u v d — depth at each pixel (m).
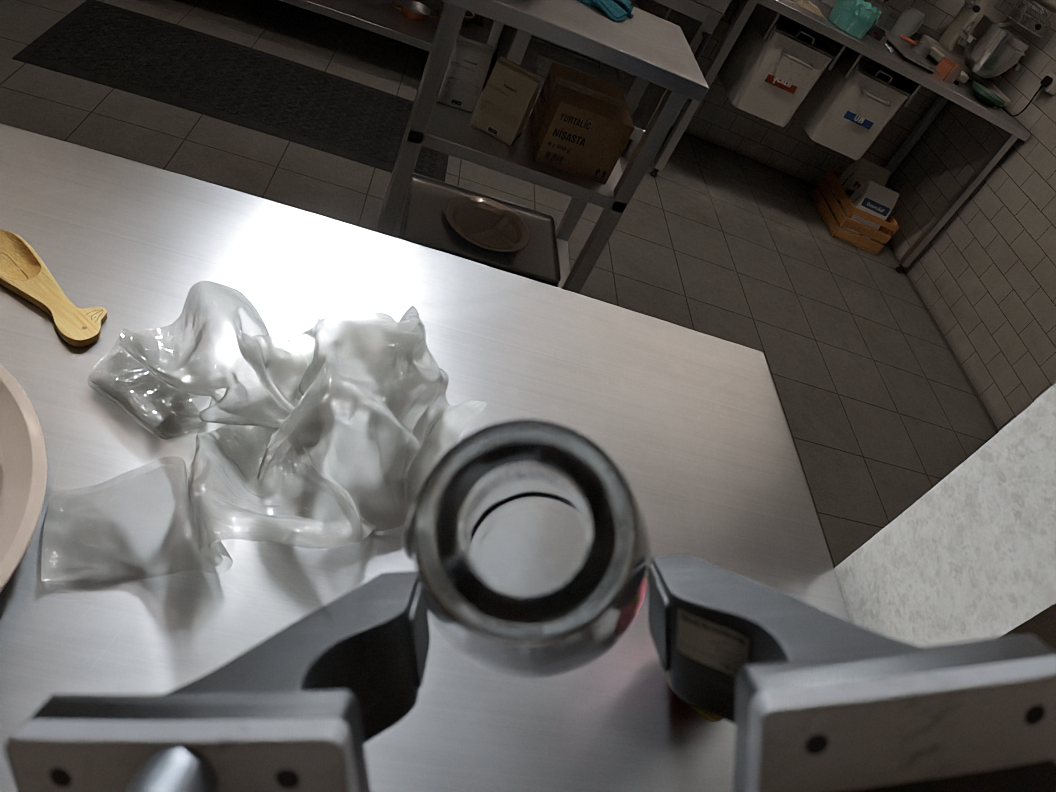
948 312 3.453
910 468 2.559
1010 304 3.111
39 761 0.082
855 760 0.085
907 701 0.084
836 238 3.734
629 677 0.458
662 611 0.144
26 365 0.439
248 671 0.115
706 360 0.728
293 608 0.406
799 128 3.899
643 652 0.474
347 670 0.128
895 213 3.988
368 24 2.845
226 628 0.384
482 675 0.422
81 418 0.431
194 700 0.090
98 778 0.082
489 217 2.154
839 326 3.076
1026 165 3.183
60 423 0.424
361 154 2.561
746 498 0.613
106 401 0.446
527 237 2.124
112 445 0.428
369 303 0.599
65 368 0.449
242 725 0.085
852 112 3.152
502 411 0.574
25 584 0.356
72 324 0.464
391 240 0.666
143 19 2.650
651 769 0.421
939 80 3.070
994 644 0.092
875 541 0.568
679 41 1.786
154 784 0.075
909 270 3.780
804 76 3.036
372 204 2.394
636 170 1.788
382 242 0.659
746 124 3.884
